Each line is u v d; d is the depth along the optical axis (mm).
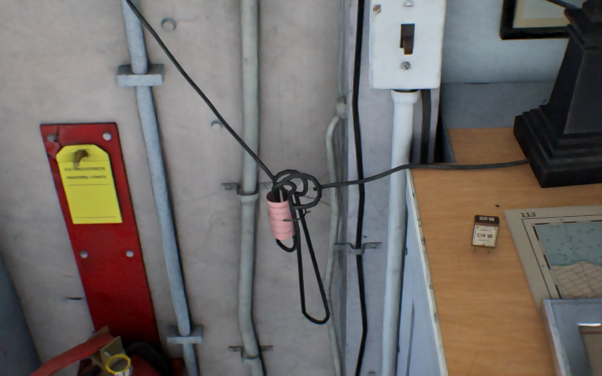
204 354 1196
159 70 883
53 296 1118
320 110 936
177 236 1052
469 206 746
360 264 936
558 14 857
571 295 654
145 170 986
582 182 764
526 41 883
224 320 1151
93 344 1017
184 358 1171
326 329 1165
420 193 763
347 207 897
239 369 1218
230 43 881
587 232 712
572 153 754
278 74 906
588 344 607
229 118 941
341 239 1051
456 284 670
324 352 1196
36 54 885
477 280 672
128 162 978
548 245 701
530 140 787
